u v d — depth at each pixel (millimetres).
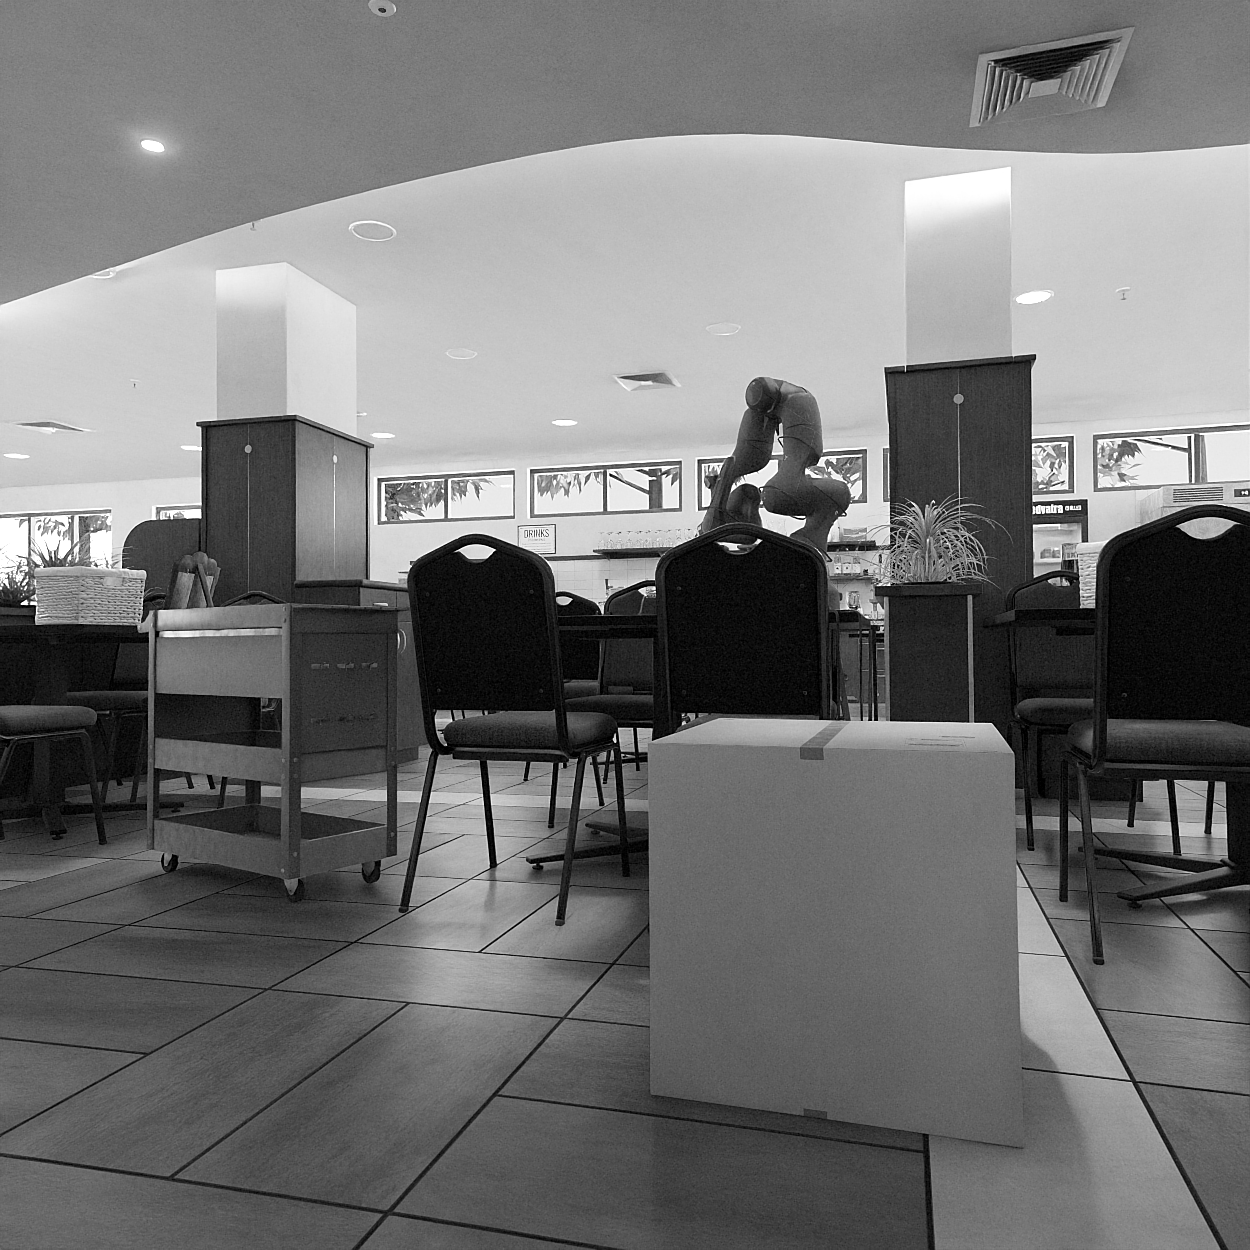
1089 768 2174
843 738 1516
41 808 3762
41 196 4169
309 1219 1142
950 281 4392
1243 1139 1324
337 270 5457
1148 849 3170
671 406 8520
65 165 3904
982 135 3692
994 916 1305
